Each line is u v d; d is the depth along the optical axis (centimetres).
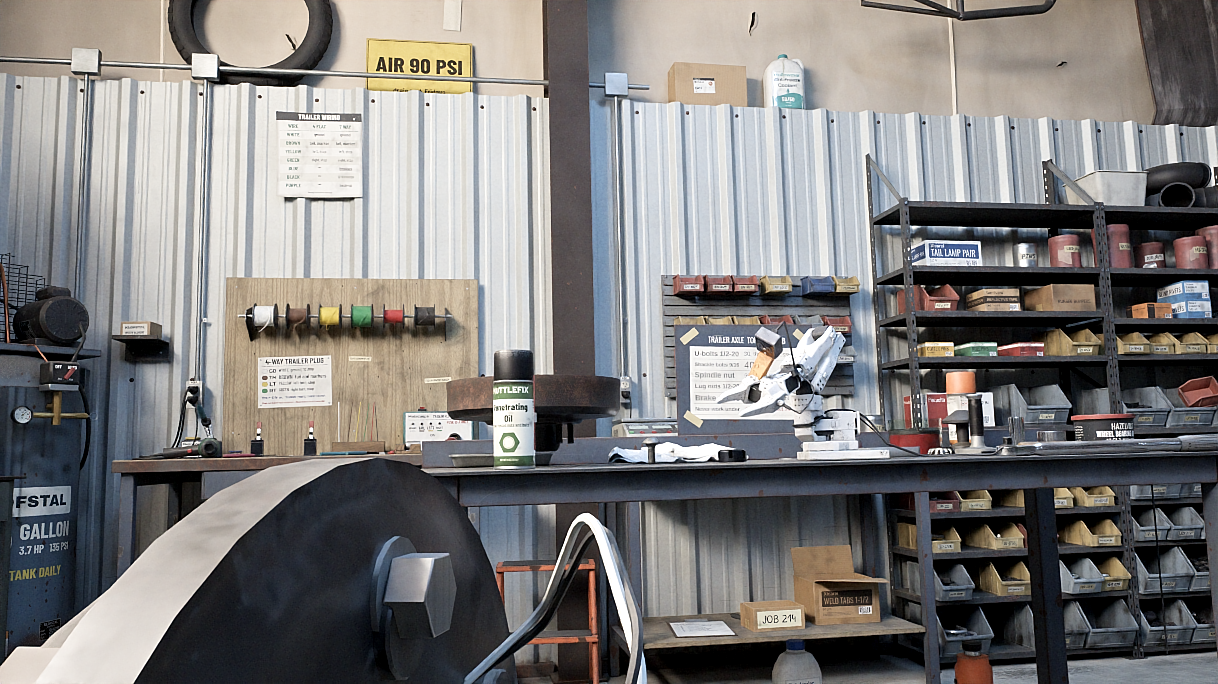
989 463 161.0
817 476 155.6
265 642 22.1
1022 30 469.8
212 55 380.4
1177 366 445.5
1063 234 443.9
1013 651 374.3
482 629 37.7
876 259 423.1
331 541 26.1
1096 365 430.8
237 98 386.4
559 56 393.6
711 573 395.8
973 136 442.0
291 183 382.7
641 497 150.2
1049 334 410.4
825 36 451.0
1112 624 391.5
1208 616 403.2
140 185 376.1
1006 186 439.5
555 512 388.0
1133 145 453.4
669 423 356.0
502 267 396.7
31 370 306.3
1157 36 472.4
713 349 219.7
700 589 394.2
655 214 411.0
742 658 390.4
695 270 410.9
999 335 431.9
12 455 297.2
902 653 402.3
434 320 371.1
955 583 379.6
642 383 400.8
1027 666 373.9
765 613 346.3
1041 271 396.3
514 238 399.1
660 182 413.0
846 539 404.7
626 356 399.8
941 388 423.9
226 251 378.6
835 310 414.8
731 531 399.6
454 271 392.9
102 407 363.6
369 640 27.6
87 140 374.6
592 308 382.8
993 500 421.2
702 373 218.5
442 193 396.2
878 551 409.2
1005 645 385.9
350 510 27.9
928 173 435.8
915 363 381.1
